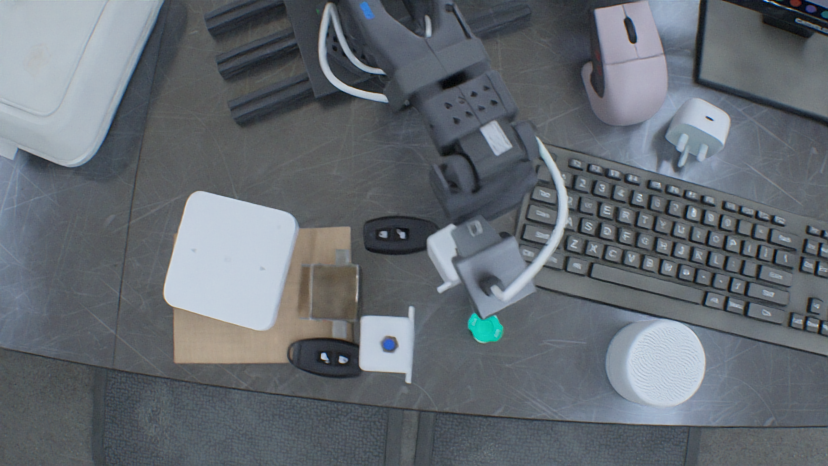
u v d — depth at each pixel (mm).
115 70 660
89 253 688
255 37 721
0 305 681
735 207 660
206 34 723
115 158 703
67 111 627
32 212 696
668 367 584
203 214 666
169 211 694
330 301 644
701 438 1609
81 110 636
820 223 662
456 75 442
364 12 435
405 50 431
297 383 666
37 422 1634
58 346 673
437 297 677
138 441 1616
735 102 703
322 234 683
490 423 1615
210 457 1609
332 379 666
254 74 714
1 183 702
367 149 700
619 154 696
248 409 1627
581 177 668
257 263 658
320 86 683
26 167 704
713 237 659
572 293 664
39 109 627
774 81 692
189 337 669
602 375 663
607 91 647
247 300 653
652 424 655
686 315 659
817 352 650
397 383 665
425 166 697
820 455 1592
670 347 587
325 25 505
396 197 692
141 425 1622
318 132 703
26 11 645
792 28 692
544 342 669
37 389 1647
